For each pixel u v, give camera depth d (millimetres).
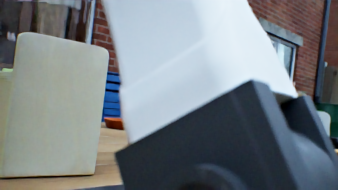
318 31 6528
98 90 382
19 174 341
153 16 149
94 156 384
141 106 139
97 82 381
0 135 348
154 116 135
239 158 117
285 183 109
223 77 123
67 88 363
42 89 349
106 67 386
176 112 130
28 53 340
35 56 343
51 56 352
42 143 352
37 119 347
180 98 130
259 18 5147
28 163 345
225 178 110
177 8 143
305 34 6185
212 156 122
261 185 113
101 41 3337
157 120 134
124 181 140
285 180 109
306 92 6381
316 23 6446
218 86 123
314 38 6437
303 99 163
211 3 138
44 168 354
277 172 111
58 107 358
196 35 134
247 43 140
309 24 6259
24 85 339
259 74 136
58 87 357
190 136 127
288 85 162
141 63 147
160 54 142
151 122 136
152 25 148
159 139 133
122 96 147
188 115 128
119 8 160
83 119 374
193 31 135
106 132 884
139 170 137
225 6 143
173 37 140
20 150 340
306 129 161
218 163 121
